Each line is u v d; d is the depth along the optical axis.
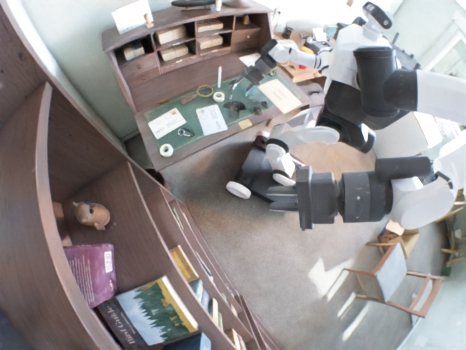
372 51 0.195
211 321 0.331
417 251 1.486
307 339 1.127
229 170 1.539
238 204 1.461
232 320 0.588
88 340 0.061
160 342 0.270
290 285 1.296
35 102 0.112
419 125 1.086
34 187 0.088
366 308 1.239
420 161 0.159
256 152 1.403
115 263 0.344
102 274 0.282
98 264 0.278
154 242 0.374
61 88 0.157
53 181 0.281
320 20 1.181
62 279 0.076
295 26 1.195
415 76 0.164
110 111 1.112
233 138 1.634
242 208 1.455
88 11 0.393
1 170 0.082
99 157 0.341
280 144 0.914
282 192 0.304
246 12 0.685
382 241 1.439
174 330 0.286
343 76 0.360
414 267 1.412
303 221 0.287
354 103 0.429
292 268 1.343
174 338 0.280
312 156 1.674
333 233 1.465
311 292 1.285
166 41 0.727
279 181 1.271
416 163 0.163
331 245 1.430
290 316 1.205
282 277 1.313
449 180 0.114
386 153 1.637
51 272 0.073
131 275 0.342
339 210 0.249
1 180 0.080
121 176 0.409
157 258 0.364
